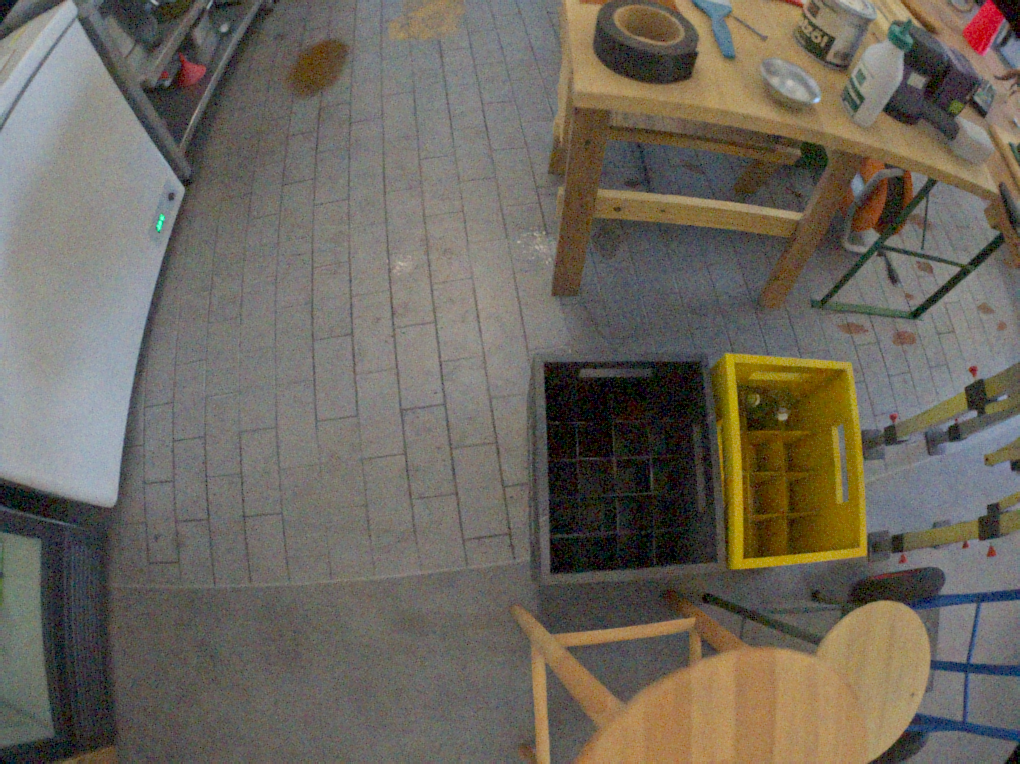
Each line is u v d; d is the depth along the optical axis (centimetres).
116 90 95.2
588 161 99.0
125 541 115.1
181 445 123.0
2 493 116.2
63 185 85.0
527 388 128.5
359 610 113.3
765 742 39.3
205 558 115.1
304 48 165.2
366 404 126.9
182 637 108.9
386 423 125.7
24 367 79.7
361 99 155.6
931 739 98.3
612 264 138.3
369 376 128.9
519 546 118.1
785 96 52.6
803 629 78.2
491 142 149.7
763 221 112.5
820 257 141.3
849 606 93.9
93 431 105.4
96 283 103.9
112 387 113.6
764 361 98.1
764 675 41.3
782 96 53.0
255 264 137.6
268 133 151.9
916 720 86.6
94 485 104.7
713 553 91.7
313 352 130.5
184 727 101.5
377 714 106.2
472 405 127.2
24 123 66.2
